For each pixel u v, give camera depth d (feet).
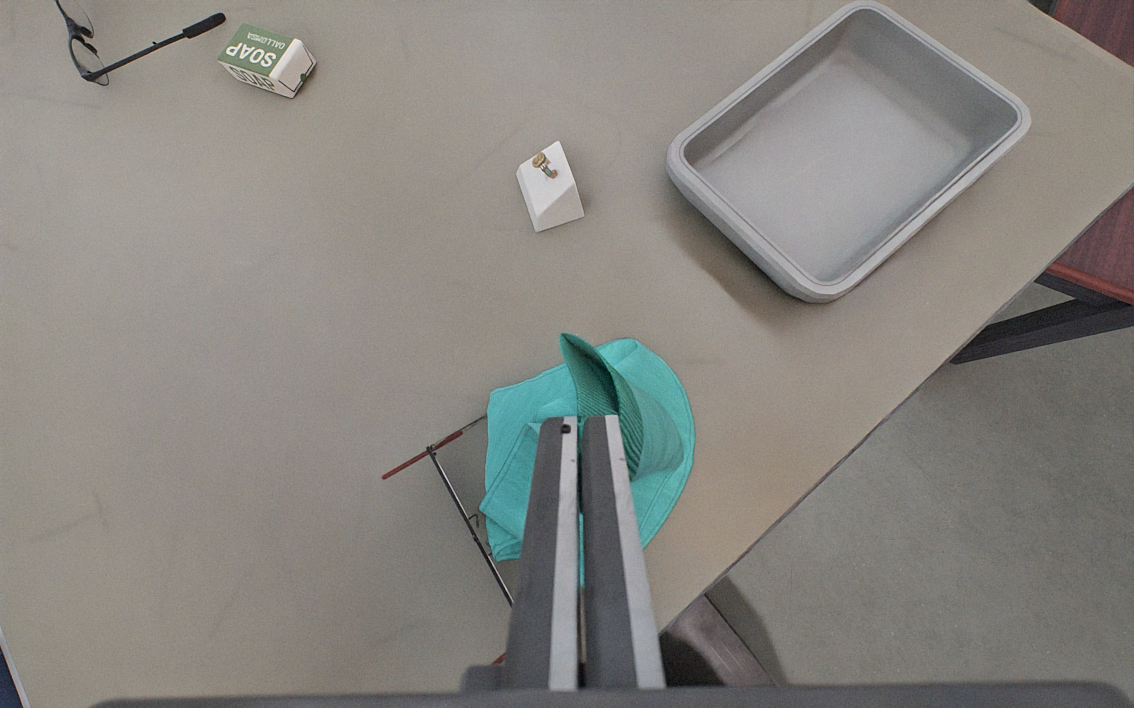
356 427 0.886
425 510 0.836
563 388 0.866
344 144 1.061
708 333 0.880
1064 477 3.244
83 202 1.077
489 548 0.811
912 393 0.829
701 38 1.060
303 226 1.013
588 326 0.902
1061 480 3.240
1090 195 0.891
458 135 1.043
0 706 0.925
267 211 1.030
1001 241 0.881
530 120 1.038
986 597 3.094
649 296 0.908
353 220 1.007
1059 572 3.099
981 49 0.994
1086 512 3.177
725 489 0.805
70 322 0.996
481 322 0.922
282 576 0.826
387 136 1.058
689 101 1.018
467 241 0.971
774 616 3.163
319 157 1.057
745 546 0.779
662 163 0.983
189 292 0.992
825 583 3.190
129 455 0.907
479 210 0.988
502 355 0.900
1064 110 0.942
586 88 1.049
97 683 0.804
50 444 0.926
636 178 0.979
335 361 0.924
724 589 3.229
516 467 0.809
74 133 1.134
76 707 0.796
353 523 0.840
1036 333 2.714
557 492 0.235
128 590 0.840
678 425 0.830
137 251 1.030
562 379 0.870
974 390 3.440
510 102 1.055
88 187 1.087
